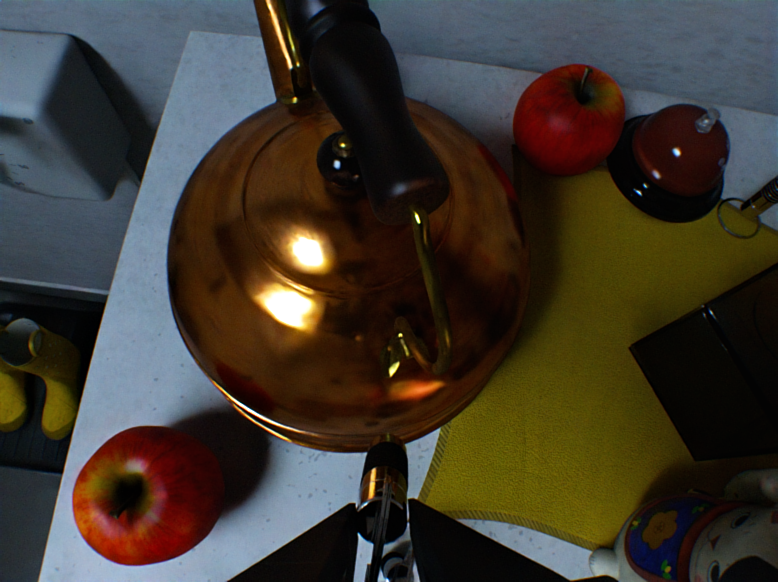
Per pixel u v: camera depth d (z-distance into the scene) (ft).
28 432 3.515
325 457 0.969
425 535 0.365
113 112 1.645
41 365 3.108
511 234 0.809
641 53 1.262
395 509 0.421
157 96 1.624
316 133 0.729
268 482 0.950
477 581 0.287
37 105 1.289
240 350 0.740
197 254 0.761
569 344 1.056
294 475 0.956
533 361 1.039
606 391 1.031
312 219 0.682
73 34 1.393
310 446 0.955
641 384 1.040
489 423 0.997
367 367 0.723
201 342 0.777
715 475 0.990
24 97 1.287
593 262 1.115
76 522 0.752
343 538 0.386
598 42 1.250
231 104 1.192
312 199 0.686
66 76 1.366
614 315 1.081
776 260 1.142
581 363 1.046
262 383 0.748
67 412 3.437
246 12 1.284
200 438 0.966
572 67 1.039
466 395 0.843
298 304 0.705
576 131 1.005
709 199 1.141
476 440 0.986
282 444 0.972
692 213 1.139
